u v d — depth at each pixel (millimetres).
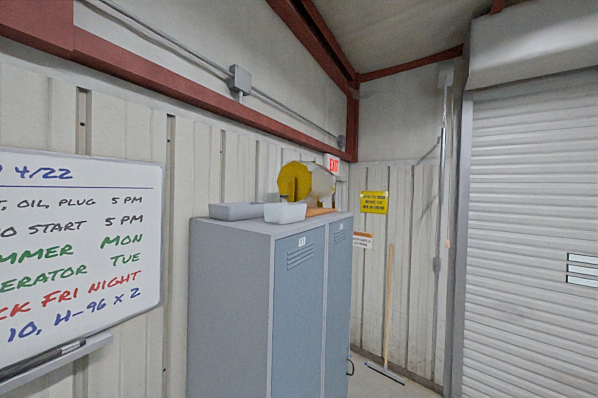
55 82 513
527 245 1541
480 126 1718
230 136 967
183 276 800
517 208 1577
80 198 547
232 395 648
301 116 1434
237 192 1016
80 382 581
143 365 694
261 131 1144
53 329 514
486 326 1658
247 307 609
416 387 1946
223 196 951
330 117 1951
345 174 2313
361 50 1910
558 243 1452
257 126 1092
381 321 2183
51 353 496
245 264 615
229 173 969
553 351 1450
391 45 1823
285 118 1346
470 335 1709
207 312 730
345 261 1081
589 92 1397
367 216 2272
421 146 1991
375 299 2219
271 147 1220
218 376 691
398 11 1491
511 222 1597
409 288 2046
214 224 708
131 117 646
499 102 1652
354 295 2353
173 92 718
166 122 731
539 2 1267
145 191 672
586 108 1405
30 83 481
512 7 1341
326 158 1794
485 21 1410
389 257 2113
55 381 529
